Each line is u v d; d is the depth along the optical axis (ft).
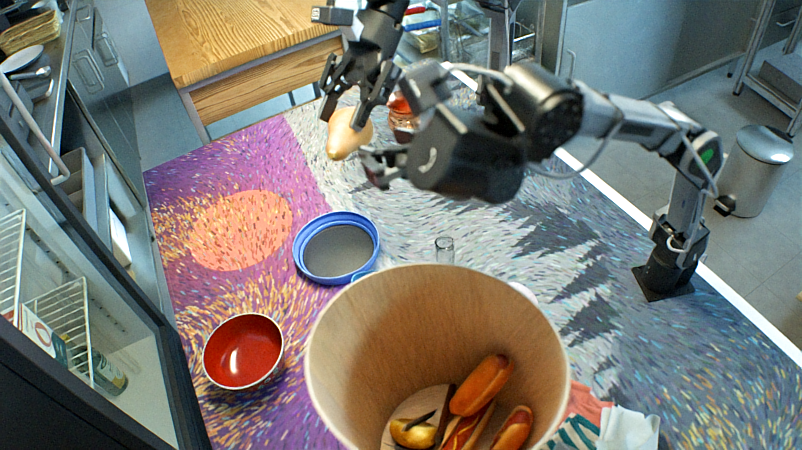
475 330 2.182
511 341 2.058
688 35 7.007
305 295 3.142
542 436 1.707
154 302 5.628
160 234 3.653
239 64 4.091
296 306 3.090
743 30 7.675
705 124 7.729
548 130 1.355
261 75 4.389
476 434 2.287
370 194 3.710
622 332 2.735
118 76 8.431
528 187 3.596
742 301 2.773
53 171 3.756
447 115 1.334
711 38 7.356
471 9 7.150
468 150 1.330
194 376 2.812
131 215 6.695
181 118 9.380
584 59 6.150
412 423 2.236
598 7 5.662
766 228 6.154
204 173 4.096
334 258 3.301
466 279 1.952
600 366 2.613
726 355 2.550
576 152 7.538
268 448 2.488
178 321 3.092
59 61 5.173
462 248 3.275
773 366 2.461
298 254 3.335
